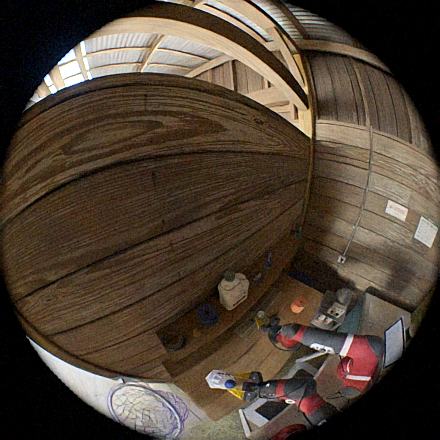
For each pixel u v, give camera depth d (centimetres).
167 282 39.0
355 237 97.1
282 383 17.1
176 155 31.1
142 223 28.6
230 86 151.2
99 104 12.1
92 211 19.4
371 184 69.8
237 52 27.0
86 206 18.2
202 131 31.1
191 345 37.0
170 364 50.6
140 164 24.1
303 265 163.4
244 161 45.5
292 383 15.0
